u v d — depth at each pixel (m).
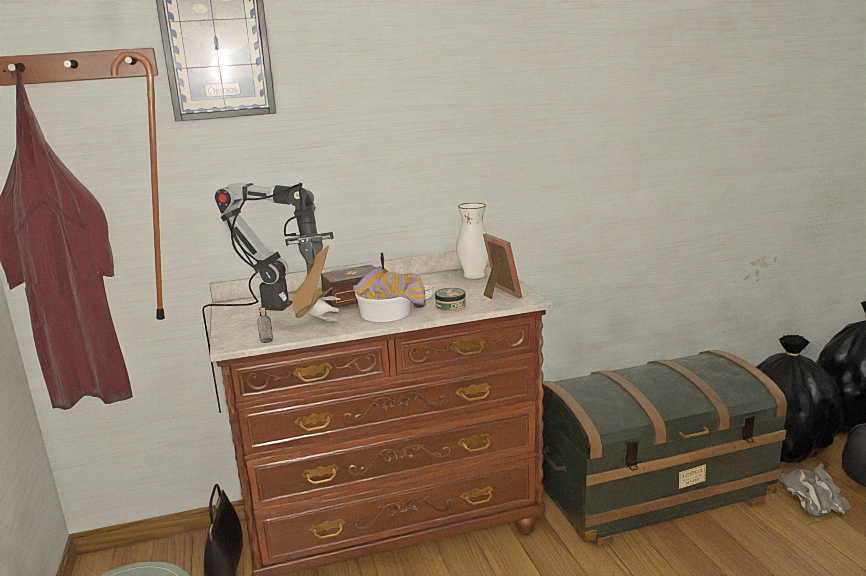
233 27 2.193
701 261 2.979
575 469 2.442
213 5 2.159
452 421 2.293
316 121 2.364
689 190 2.857
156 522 2.622
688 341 3.087
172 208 2.317
